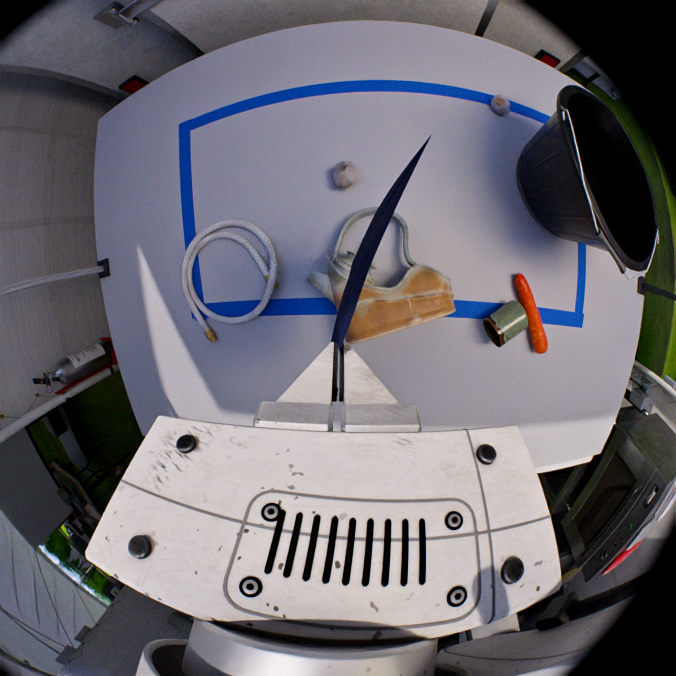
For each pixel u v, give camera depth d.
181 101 0.453
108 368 1.001
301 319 0.592
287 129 0.440
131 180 0.576
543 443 0.494
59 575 4.984
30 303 0.689
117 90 0.543
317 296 0.563
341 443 0.065
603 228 0.130
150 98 0.459
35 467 1.736
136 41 0.301
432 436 0.061
